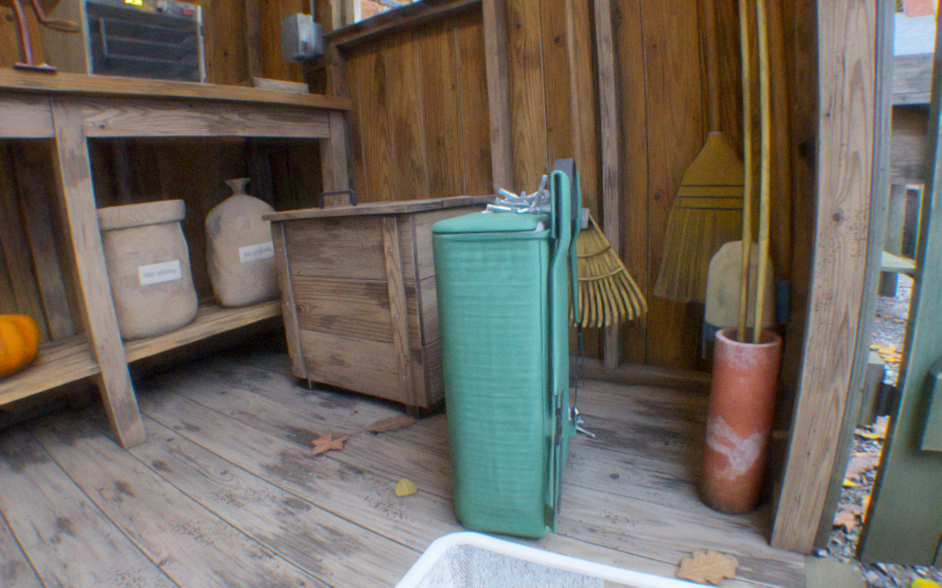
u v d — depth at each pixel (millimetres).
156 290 1161
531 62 1260
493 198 1298
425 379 1106
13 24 1102
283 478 915
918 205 2763
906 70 1335
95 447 1031
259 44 1790
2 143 1119
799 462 593
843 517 668
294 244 1231
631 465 900
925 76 1311
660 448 948
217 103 1166
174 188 1604
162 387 1414
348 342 1207
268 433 1105
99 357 962
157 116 1031
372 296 1124
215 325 1260
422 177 1537
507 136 1321
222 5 1652
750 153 646
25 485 864
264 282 1489
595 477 872
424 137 1499
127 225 1085
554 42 1212
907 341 486
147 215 1125
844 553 604
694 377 1189
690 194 1007
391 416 1176
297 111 1400
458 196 1382
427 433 1083
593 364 1332
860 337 522
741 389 673
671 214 1050
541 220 660
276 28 1730
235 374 1511
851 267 512
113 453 1004
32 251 1128
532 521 700
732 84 1020
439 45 1389
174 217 1194
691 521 721
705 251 1013
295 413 1211
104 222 1046
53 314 1186
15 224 1170
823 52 471
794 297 1009
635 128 1166
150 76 1103
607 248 1150
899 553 534
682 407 1115
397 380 1147
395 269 1052
